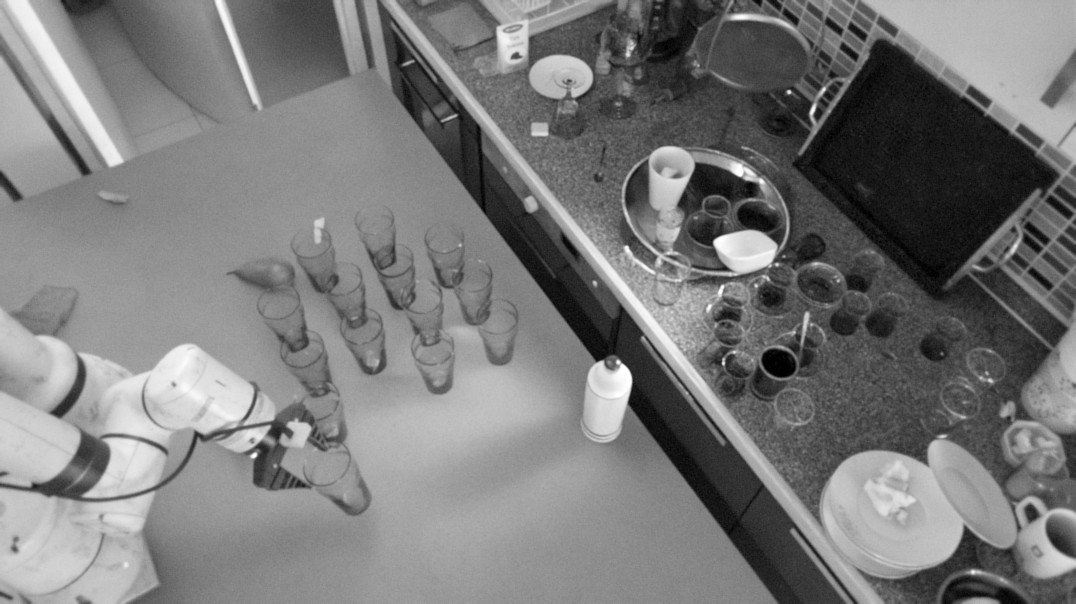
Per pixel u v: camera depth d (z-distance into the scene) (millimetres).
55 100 1987
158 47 2865
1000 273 1549
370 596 1405
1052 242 1442
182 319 1714
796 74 1619
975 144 1466
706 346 1504
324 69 3028
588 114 1844
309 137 2023
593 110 1852
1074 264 1423
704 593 1420
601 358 1942
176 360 1173
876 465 1352
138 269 1784
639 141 1799
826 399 1447
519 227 1960
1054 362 1347
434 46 1965
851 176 1673
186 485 1509
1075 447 1405
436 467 1540
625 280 1584
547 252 1947
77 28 3342
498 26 1818
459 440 1573
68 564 1246
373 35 2361
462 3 2034
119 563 1358
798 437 1404
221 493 1502
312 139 2019
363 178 1950
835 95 1746
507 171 1944
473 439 1574
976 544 1305
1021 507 1290
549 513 1495
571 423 1598
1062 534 1278
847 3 1609
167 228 1850
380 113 2076
